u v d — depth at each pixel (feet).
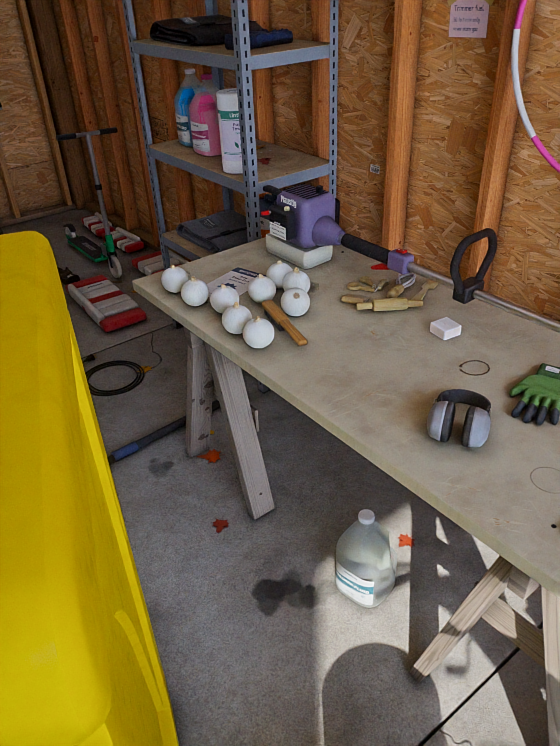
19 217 15.310
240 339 5.563
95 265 13.020
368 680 5.414
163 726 4.799
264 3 8.248
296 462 7.760
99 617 1.580
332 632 5.808
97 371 9.656
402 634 5.764
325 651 5.654
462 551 6.524
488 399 4.691
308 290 6.313
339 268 6.720
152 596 6.213
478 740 4.972
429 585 6.193
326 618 5.932
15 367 1.868
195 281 5.984
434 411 4.199
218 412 8.671
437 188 7.231
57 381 1.893
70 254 13.562
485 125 6.439
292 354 5.322
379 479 7.455
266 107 8.949
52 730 1.259
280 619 5.943
